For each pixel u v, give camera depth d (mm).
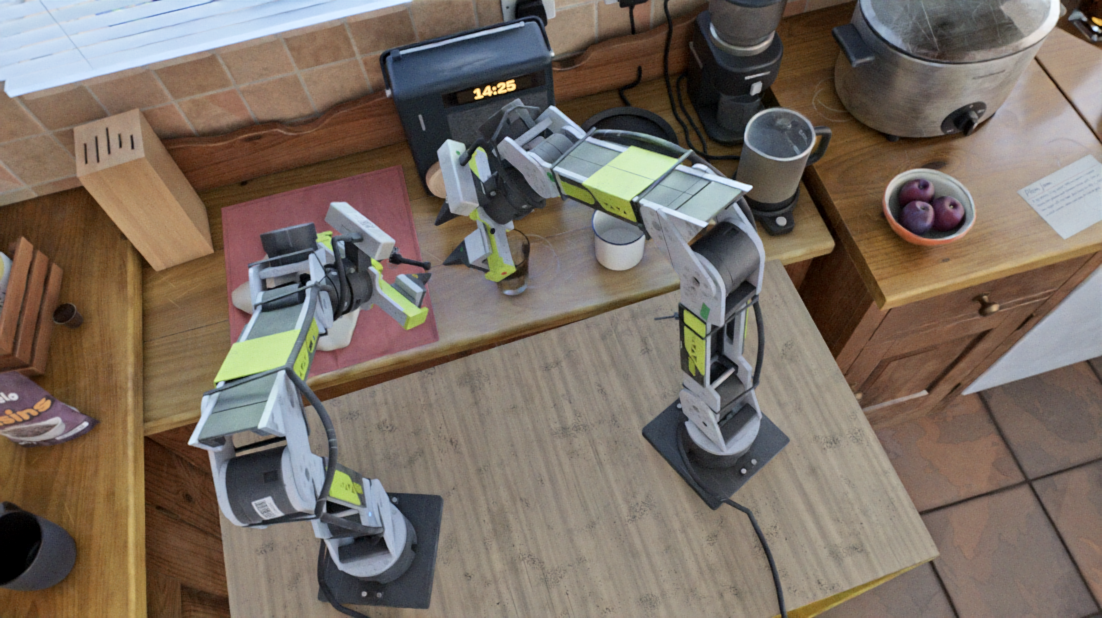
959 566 1749
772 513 993
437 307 1199
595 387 1090
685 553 976
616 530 995
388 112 1291
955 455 1868
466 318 1187
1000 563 1746
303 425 667
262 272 848
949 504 1817
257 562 1003
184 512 1264
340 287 875
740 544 977
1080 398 1915
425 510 1007
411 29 1214
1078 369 1951
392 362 1164
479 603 963
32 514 947
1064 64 1310
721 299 703
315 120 1323
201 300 1231
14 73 1061
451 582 977
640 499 1012
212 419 612
